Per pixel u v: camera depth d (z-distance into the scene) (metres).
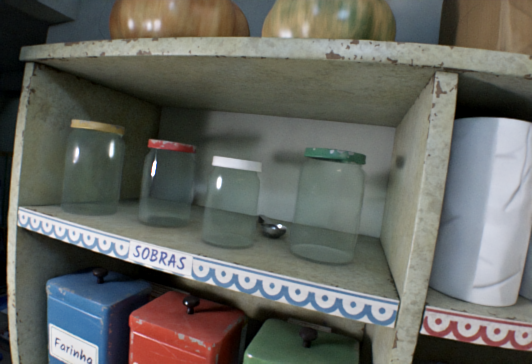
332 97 0.436
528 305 0.297
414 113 0.377
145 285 0.518
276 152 0.662
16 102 3.895
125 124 0.626
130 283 0.515
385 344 0.325
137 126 0.662
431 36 0.578
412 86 0.335
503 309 0.282
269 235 0.467
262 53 0.312
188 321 0.423
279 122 0.661
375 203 0.608
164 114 0.737
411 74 0.299
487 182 0.291
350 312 0.298
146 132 0.693
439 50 0.267
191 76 0.424
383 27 0.376
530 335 0.252
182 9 0.410
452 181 0.321
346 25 0.358
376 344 0.393
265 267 0.333
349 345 0.416
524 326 0.254
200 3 0.425
